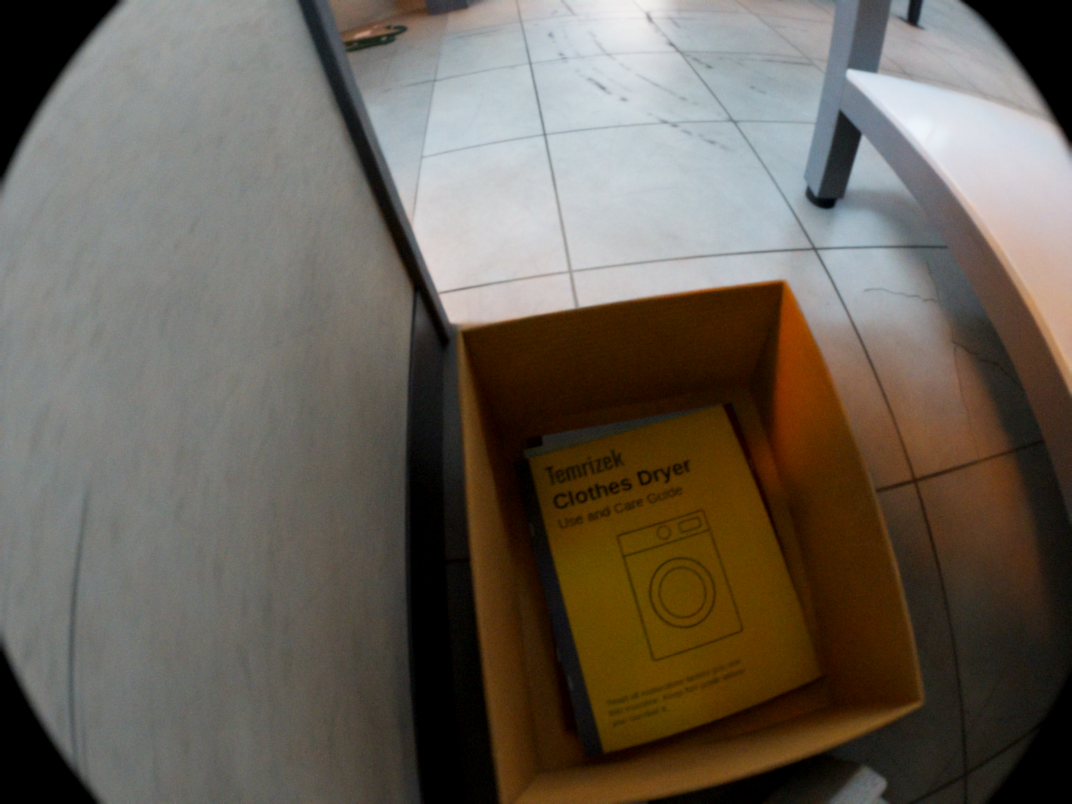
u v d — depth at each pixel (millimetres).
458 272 655
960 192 332
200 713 132
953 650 361
